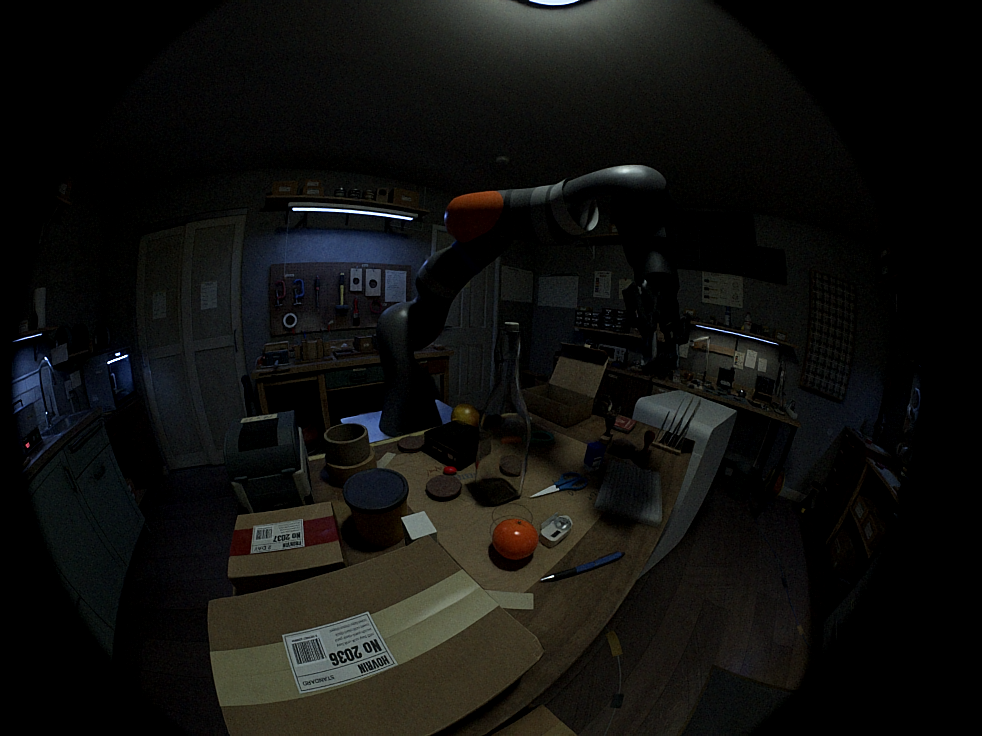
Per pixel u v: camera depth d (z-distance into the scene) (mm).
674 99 441
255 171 1125
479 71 632
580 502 411
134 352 835
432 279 660
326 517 284
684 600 647
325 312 1847
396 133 1164
